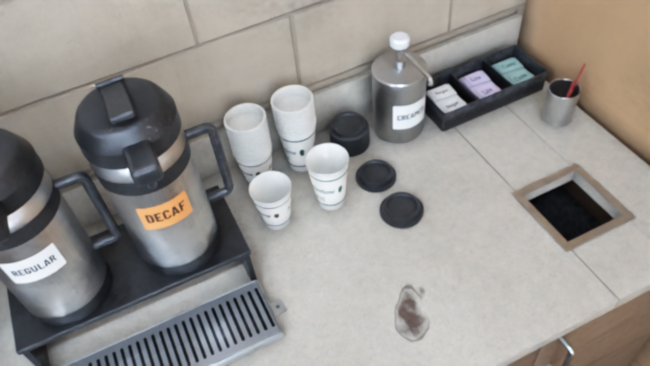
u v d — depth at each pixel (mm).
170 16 1137
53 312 1037
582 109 1494
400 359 1096
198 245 1087
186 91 1268
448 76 1525
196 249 1088
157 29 1143
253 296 1185
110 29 1103
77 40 1090
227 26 1205
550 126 1439
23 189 855
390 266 1227
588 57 1406
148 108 882
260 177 1281
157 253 1065
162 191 952
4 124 1139
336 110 1473
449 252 1236
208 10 1163
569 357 1202
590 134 1410
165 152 929
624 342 1485
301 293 1206
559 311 1128
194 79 1256
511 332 1110
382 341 1122
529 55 1603
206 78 1268
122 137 861
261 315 1156
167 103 908
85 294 1049
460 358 1087
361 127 1404
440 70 1539
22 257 918
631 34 1266
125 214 993
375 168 1385
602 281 1160
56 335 1067
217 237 1143
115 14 1088
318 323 1159
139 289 1112
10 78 1083
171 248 1055
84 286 1040
